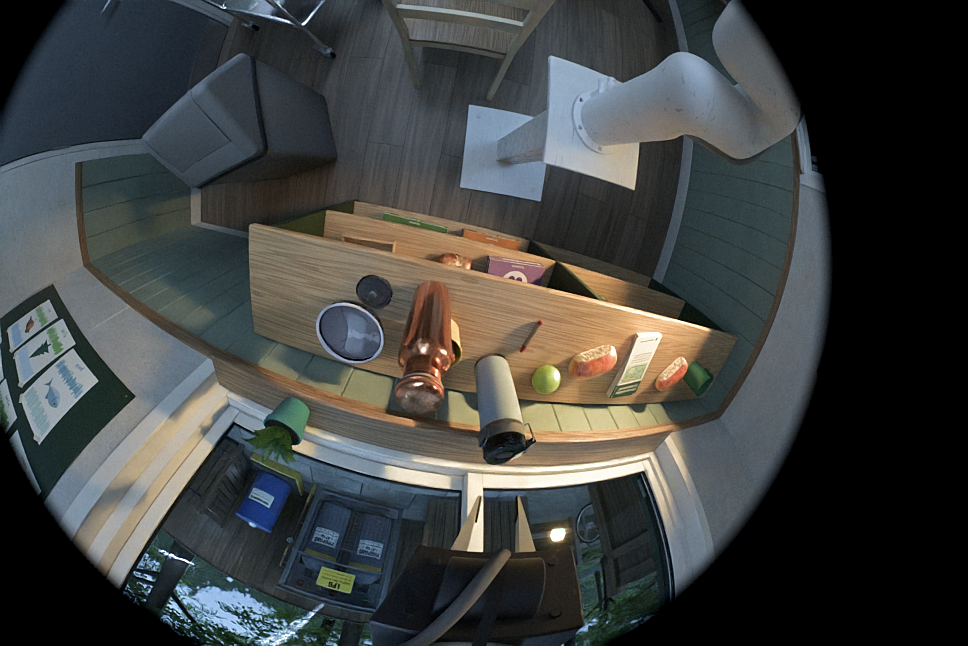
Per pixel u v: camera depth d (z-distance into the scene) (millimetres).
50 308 325
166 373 442
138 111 740
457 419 545
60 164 369
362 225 941
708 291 694
